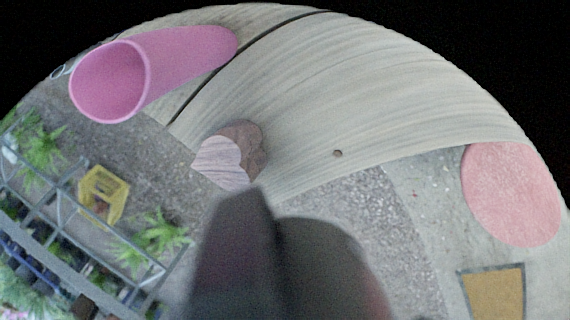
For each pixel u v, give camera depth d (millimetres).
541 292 713
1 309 3807
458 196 701
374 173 833
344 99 130
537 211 230
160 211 1654
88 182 1405
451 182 670
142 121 933
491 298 1003
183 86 154
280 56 108
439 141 122
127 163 1271
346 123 150
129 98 108
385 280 1382
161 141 1051
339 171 197
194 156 1102
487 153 234
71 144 1084
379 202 946
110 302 1097
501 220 330
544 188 163
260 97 153
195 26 64
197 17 61
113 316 1171
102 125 982
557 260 494
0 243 772
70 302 1398
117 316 1128
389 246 1143
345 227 1177
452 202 742
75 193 1794
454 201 732
